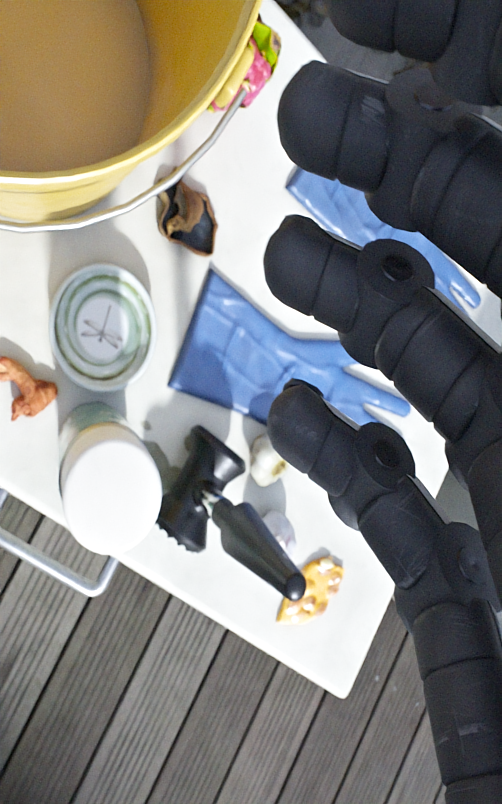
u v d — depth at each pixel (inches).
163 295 20.18
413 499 5.04
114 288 19.14
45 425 19.06
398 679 51.30
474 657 4.38
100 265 18.44
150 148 10.06
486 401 4.35
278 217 21.55
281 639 22.94
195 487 18.95
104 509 12.57
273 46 16.76
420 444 24.74
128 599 41.69
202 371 20.53
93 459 12.40
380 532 5.09
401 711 51.69
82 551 40.25
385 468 5.17
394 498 5.05
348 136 4.48
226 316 20.84
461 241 4.18
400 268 5.01
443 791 54.24
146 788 43.28
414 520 4.96
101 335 19.17
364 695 50.04
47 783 40.53
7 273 18.29
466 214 4.06
